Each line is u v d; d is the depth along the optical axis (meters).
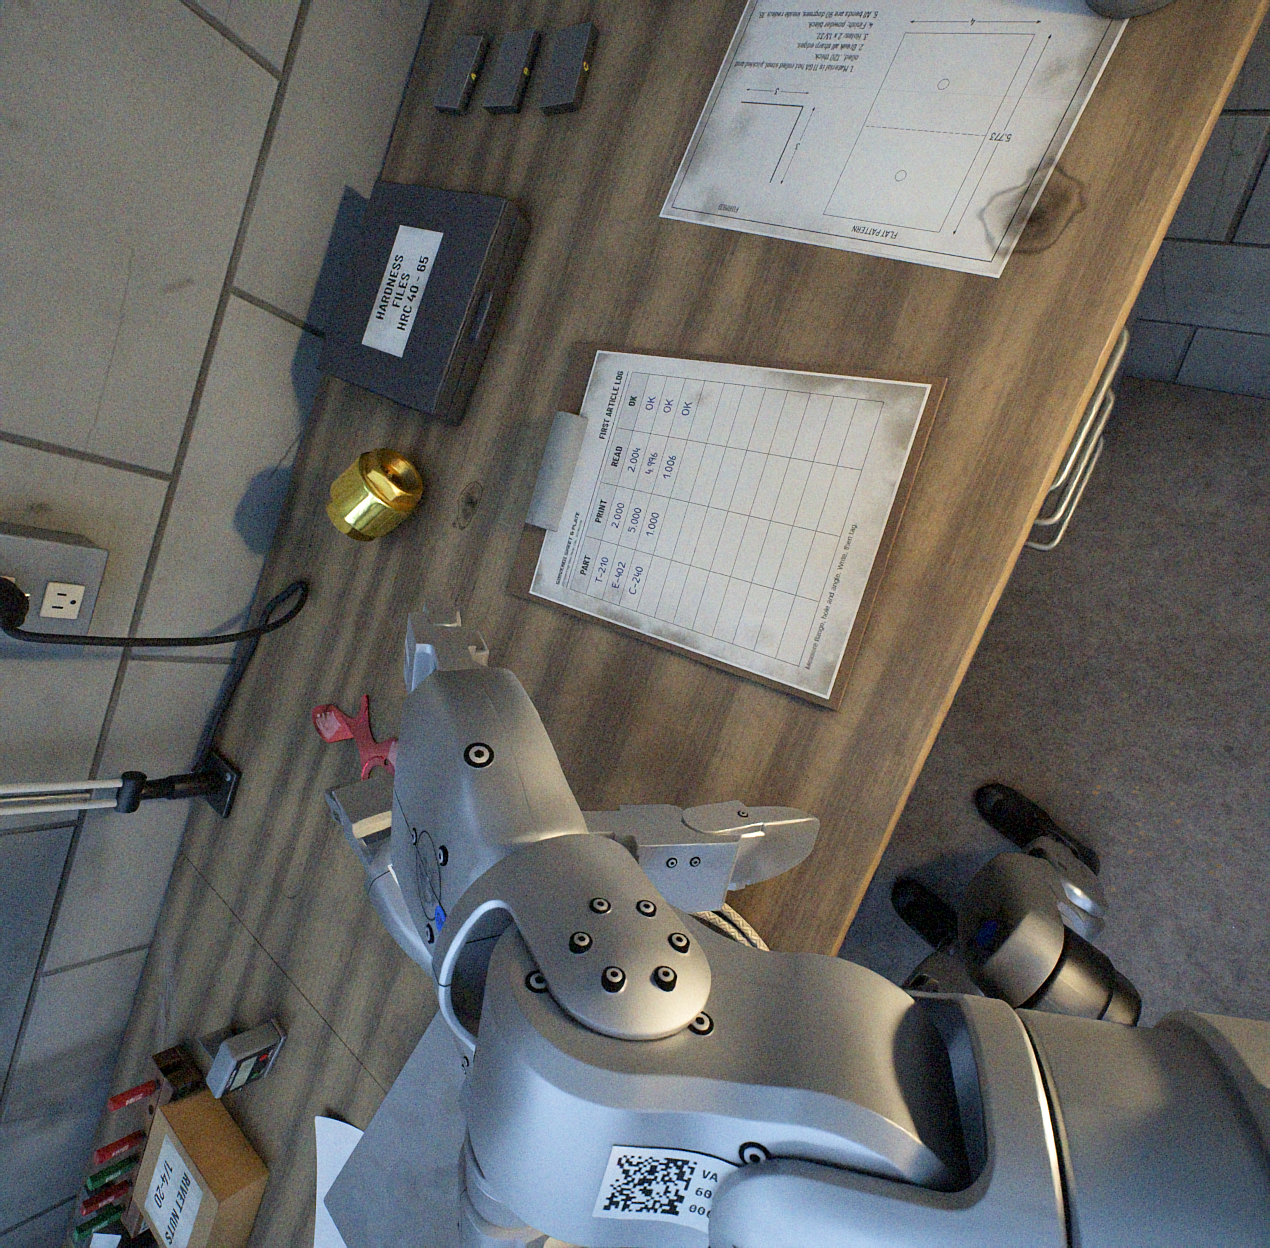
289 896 0.766
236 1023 0.800
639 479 0.563
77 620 0.660
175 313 0.678
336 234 0.768
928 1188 0.115
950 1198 0.112
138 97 0.598
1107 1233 0.105
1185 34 0.398
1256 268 0.793
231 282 0.705
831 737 0.472
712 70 0.560
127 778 0.753
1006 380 0.433
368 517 0.661
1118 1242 0.104
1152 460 1.125
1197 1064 0.121
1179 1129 0.111
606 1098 0.121
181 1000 0.862
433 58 0.742
